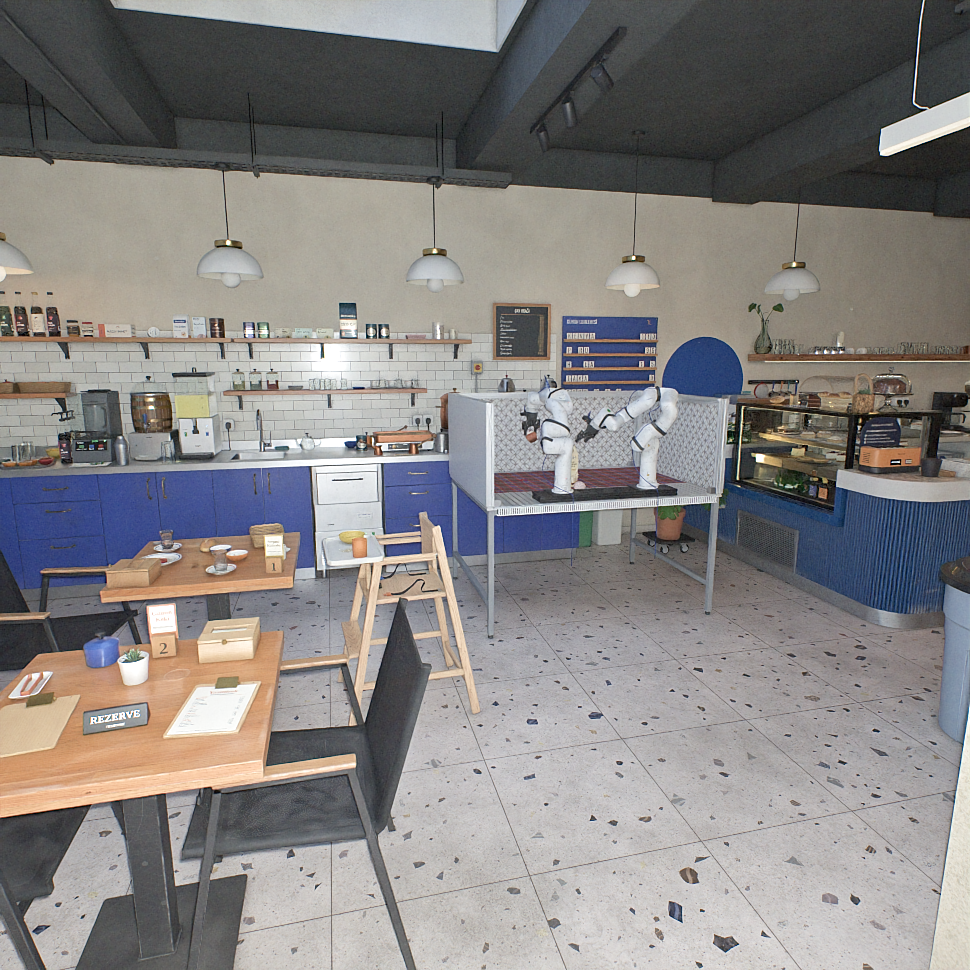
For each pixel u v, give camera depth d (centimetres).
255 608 411.2
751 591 440.0
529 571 482.4
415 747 263.2
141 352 463.3
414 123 455.4
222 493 436.1
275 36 332.9
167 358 468.1
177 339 448.9
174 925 171.6
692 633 372.6
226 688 162.5
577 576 471.1
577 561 506.3
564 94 319.7
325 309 489.0
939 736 270.3
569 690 308.4
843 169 455.1
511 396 450.7
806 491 477.1
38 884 138.2
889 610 378.5
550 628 379.8
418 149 484.2
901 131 259.5
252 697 158.5
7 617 233.5
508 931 178.3
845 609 406.4
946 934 142.1
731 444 518.3
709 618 394.2
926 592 373.9
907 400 627.0
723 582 457.9
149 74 376.9
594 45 275.3
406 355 509.0
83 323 440.0
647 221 537.6
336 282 487.4
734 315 572.8
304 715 287.1
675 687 311.1
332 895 190.4
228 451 482.6
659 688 310.2
